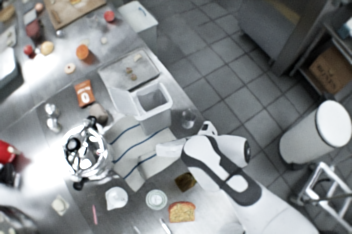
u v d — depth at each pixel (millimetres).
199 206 1008
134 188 1030
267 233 364
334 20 1497
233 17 2583
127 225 958
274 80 2239
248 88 2185
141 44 1361
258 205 405
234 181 447
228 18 2570
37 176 1017
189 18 2538
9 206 876
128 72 1256
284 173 1862
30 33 1317
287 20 1699
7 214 742
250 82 2214
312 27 1524
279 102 2139
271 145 1964
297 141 1615
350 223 1629
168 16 2542
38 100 1192
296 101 2153
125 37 1383
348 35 1421
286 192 1793
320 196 1768
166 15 2548
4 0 2401
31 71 1275
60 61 1305
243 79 2224
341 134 1278
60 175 1031
